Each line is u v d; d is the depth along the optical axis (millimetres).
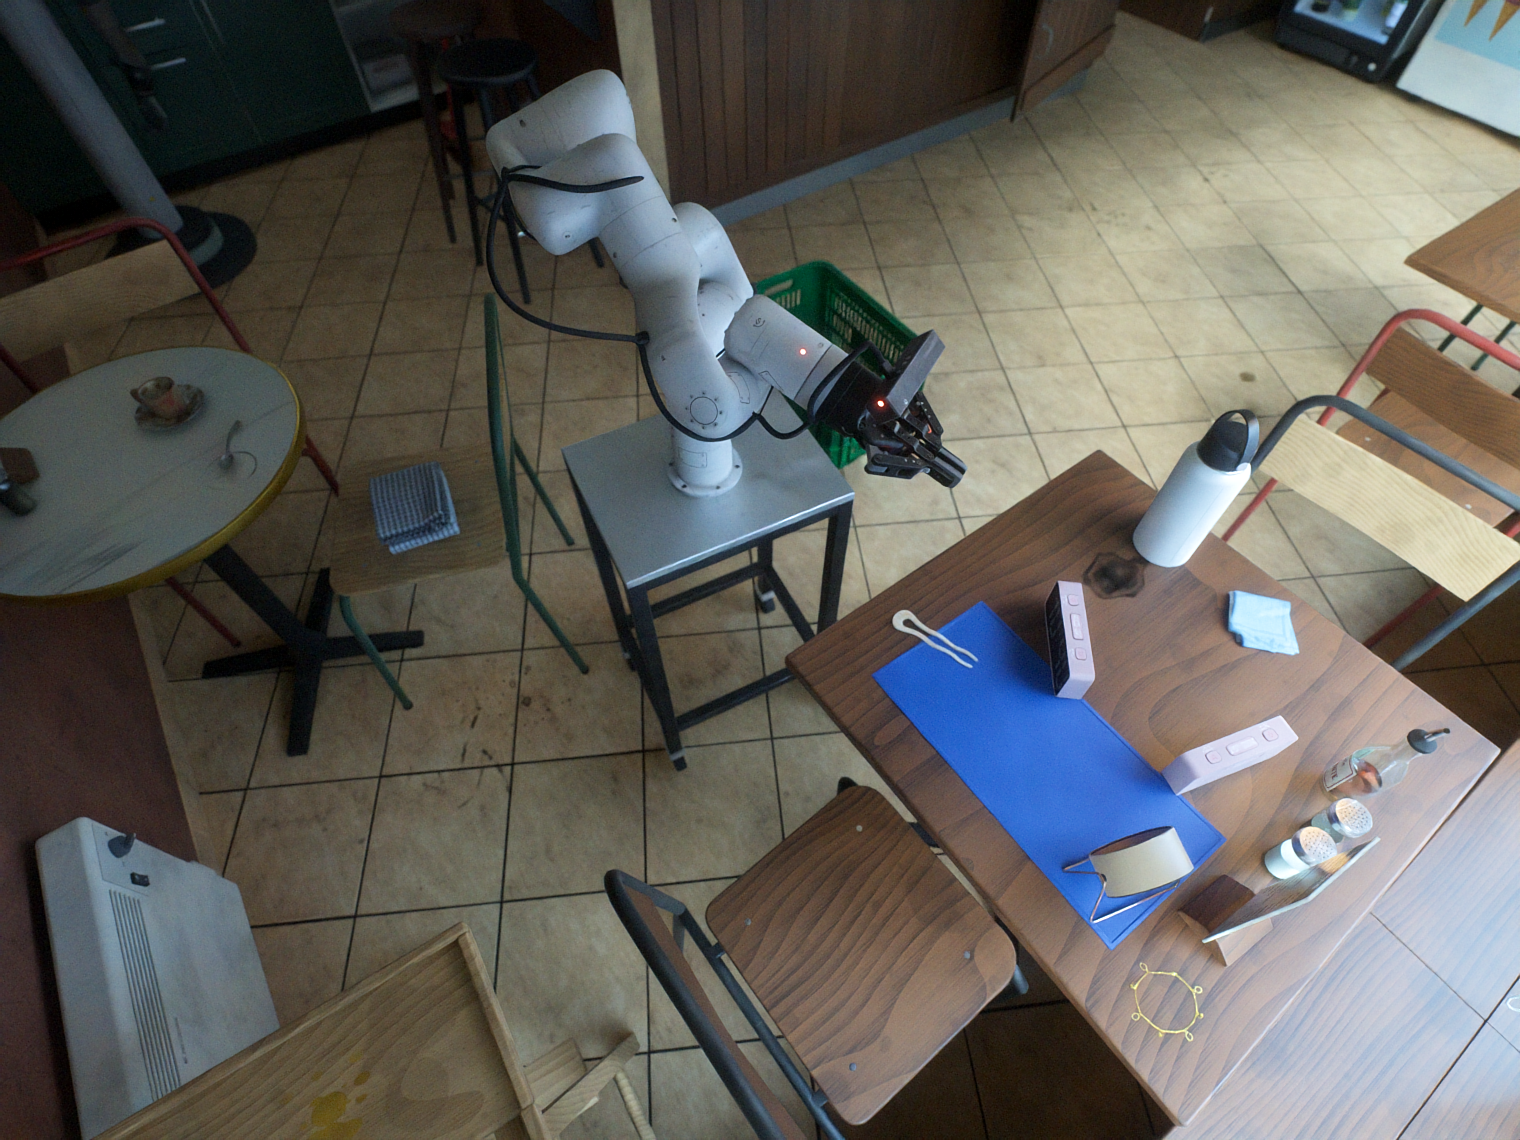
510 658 1969
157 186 2748
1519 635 1995
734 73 2660
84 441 1386
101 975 1025
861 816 1283
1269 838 974
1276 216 3132
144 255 1693
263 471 1341
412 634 1975
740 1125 1408
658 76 2511
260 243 3046
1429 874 1058
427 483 1614
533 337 2699
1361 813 904
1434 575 1307
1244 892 909
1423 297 2823
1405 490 1295
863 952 1164
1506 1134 887
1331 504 1392
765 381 887
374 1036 827
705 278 1094
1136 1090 1435
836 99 2978
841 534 1355
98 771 1437
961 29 3099
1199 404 2496
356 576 1565
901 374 774
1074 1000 878
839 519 1315
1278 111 3658
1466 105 3506
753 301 831
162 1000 1086
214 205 3211
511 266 2943
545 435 2424
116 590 1211
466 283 2883
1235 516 2228
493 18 3046
